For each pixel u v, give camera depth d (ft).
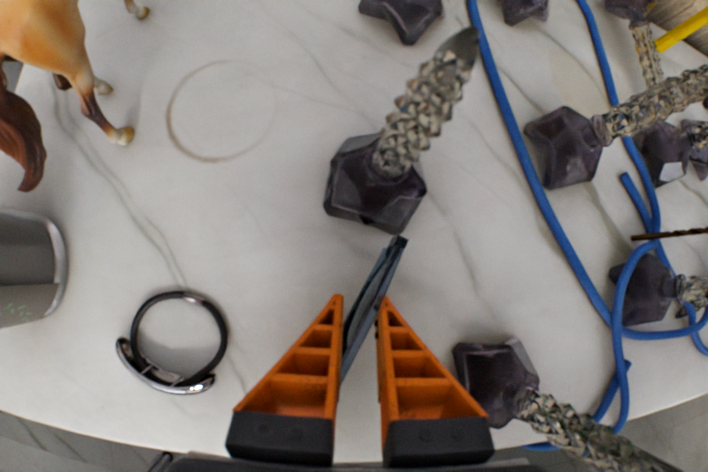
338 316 0.478
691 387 0.732
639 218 0.726
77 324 0.587
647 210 0.701
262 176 0.639
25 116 0.366
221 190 0.631
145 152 0.618
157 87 0.626
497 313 0.672
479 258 0.673
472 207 0.677
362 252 0.651
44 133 0.593
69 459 2.743
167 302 0.610
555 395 0.678
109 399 0.586
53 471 2.702
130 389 0.593
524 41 0.716
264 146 0.642
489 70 0.678
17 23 0.254
